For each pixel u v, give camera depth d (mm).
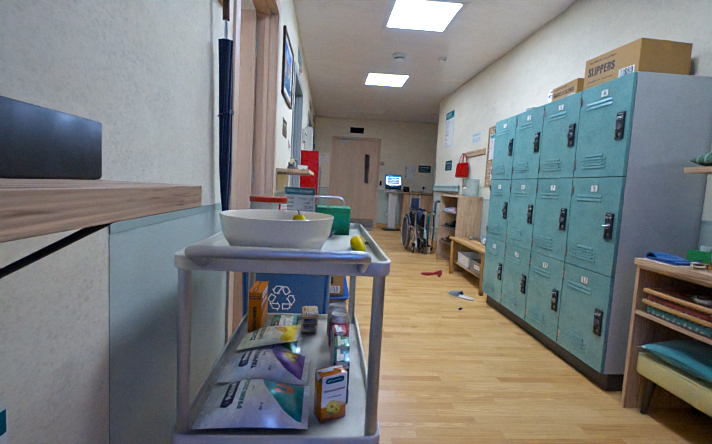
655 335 1799
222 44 1132
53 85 504
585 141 2150
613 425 1675
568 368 2207
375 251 916
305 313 1287
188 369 725
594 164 2062
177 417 726
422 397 1820
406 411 1699
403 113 7880
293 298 2015
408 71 5015
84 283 589
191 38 980
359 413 856
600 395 1924
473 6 3159
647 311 1758
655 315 1683
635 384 1814
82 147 357
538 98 3486
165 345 904
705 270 1532
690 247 1920
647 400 1754
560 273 2317
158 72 804
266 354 1002
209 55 1128
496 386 1959
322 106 7600
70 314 559
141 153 748
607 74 2104
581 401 1858
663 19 2197
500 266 3094
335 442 739
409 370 2082
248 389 836
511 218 2965
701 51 1960
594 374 2056
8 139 275
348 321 1169
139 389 783
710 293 1743
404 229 6233
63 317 544
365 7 3277
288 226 749
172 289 931
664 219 1898
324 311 2155
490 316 3058
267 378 945
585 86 2266
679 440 1593
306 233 773
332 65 4930
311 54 4550
